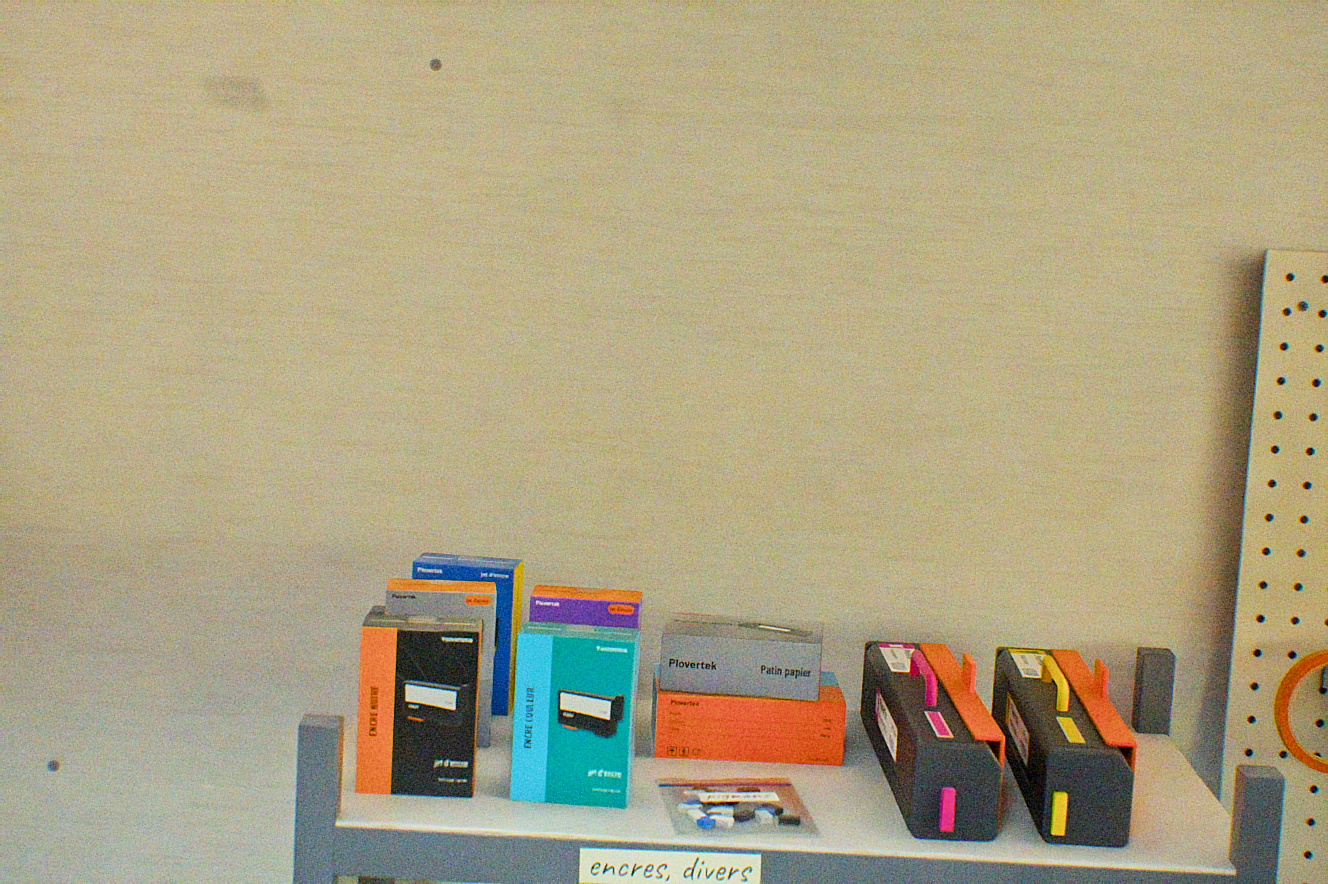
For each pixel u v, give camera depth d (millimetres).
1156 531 1795
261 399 1786
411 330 1778
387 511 1796
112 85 1756
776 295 1774
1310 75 1751
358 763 1511
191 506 1796
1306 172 1760
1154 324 1775
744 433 1787
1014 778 1634
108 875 1834
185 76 1755
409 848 1456
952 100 1754
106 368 1783
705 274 1772
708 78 1753
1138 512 1793
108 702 1816
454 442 1789
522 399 1785
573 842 1455
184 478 1794
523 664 1506
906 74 1752
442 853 1457
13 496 1796
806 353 1779
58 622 1808
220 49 1752
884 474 1791
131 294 1776
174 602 1806
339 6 1748
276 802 1826
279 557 1801
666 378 1782
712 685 1635
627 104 1756
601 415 1786
